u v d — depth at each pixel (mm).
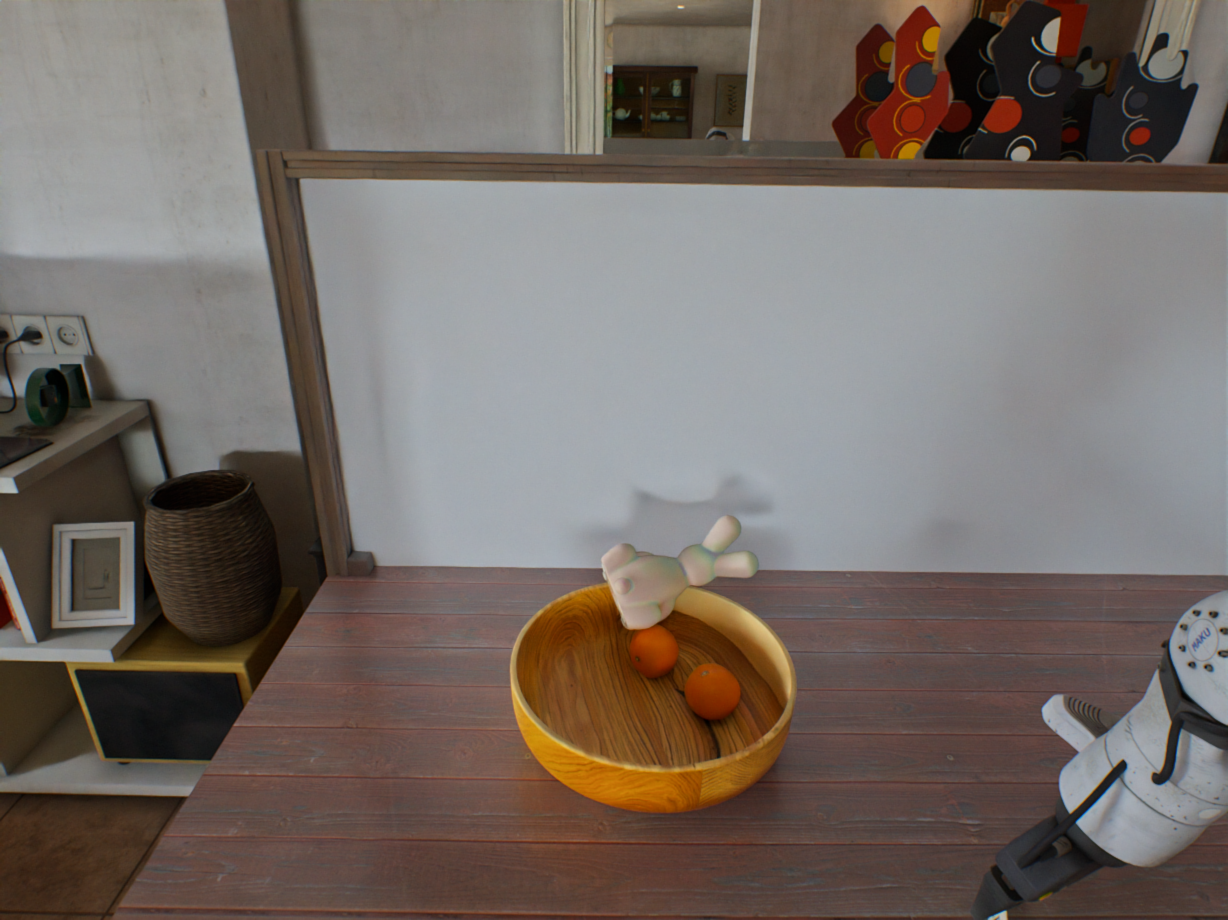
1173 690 430
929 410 1001
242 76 1367
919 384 986
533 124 1647
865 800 727
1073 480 1045
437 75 1610
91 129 1389
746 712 811
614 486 1047
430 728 805
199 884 637
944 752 785
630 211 895
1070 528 1077
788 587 1065
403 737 793
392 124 1651
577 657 887
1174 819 456
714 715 785
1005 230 905
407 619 982
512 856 665
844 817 709
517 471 1037
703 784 657
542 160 843
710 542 888
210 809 706
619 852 671
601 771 658
